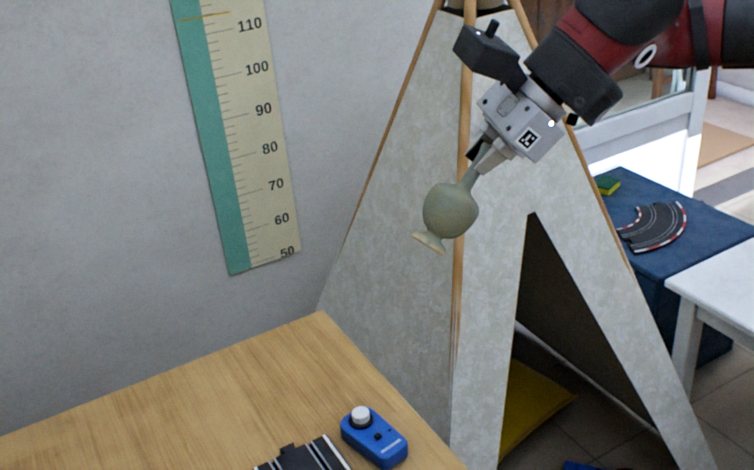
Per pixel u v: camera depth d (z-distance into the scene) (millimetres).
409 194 1493
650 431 1989
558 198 1462
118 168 1621
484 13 1459
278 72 1719
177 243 1767
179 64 1595
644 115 2546
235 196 1790
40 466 1073
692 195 3051
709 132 3535
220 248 1832
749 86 3798
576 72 793
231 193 1781
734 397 2072
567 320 2042
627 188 2280
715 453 1909
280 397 1160
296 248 1943
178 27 1559
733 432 1965
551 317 2130
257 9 1628
